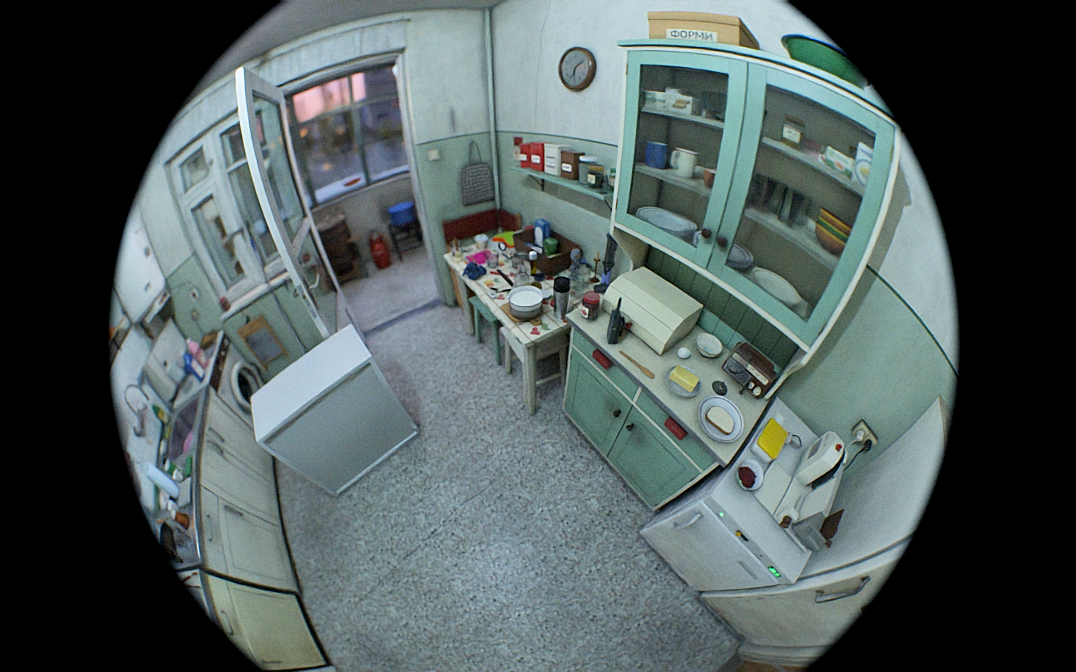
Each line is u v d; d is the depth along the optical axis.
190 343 0.879
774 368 0.800
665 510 1.201
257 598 0.483
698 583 0.881
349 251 2.893
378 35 0.853
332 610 0.840
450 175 1.889
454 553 1.234
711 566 0.765
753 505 0.622
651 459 1.153
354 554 1.143
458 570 1.166
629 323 1.114
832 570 0.295
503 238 1.979
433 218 2.040
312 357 1.211
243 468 1.012
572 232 1.697
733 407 0.854
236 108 0.584
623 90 0.650
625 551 1.223
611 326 1.051
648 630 0.868
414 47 1.055
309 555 1.061
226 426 1.009
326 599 0.881
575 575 1.151
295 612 0.659
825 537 0.396
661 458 1.084
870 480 0.397
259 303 1.481
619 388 1.165
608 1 0.574
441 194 1.950
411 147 1.645
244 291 1.399
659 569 1.121
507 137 1.752
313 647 0.535
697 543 0.811
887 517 0.202
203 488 0.574
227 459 0.889
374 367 1.258
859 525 0.314
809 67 0.170
